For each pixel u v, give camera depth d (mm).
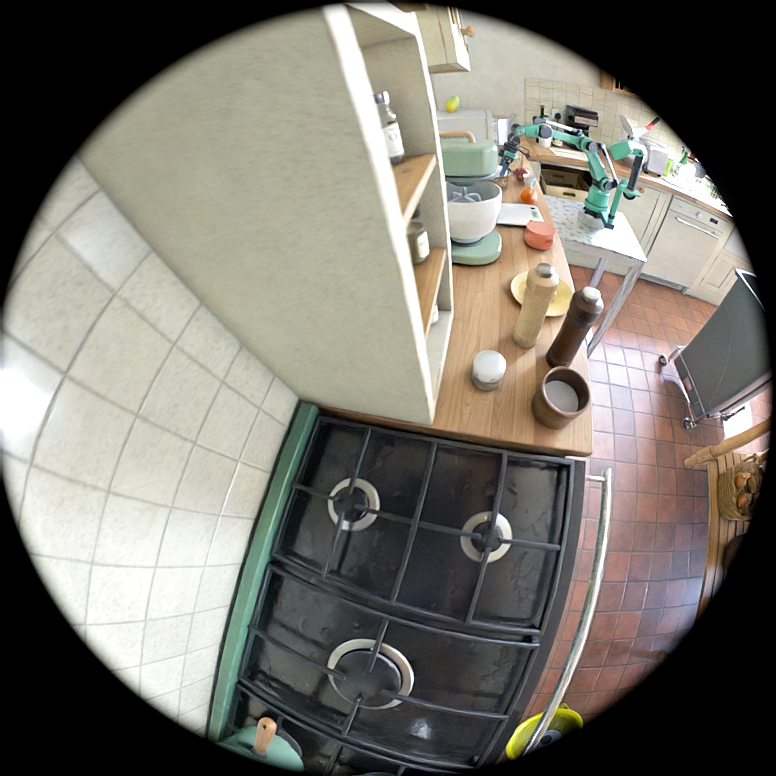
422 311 353
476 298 613
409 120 234
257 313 301
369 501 486
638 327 1360
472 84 1073
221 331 349
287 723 268
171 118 86
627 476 1018
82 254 140
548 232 605
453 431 480
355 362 351
